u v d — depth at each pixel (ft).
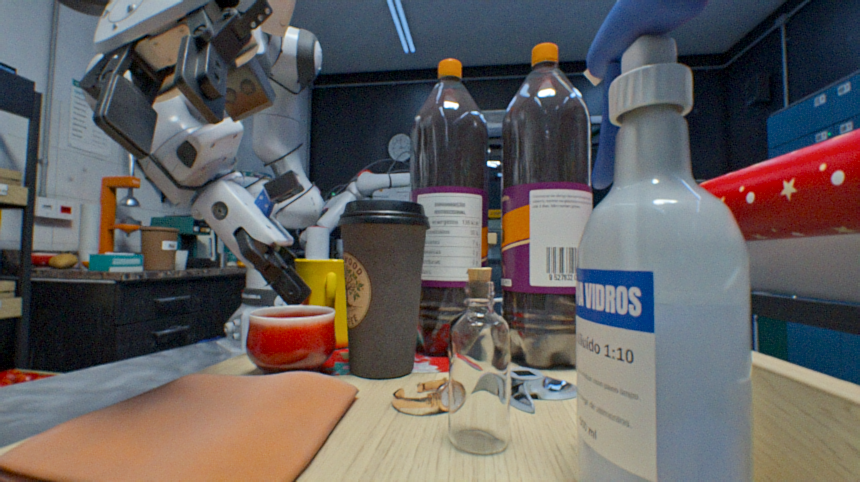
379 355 1.176
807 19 9.237
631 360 0.507
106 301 4.685
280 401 0.854
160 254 5.393
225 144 1.449
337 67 13.800
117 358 4.660
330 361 1.367
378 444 0.771
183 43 0.718
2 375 3.970
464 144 1.468
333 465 0.689
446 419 0.898
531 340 1.309
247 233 1.461
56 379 2.223
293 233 12.026
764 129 10.676
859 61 7.876
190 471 0.606
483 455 0.734
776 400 0.589
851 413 0.463
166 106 1.473
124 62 0.784
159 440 0.697
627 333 0.514
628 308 0.514
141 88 0.853
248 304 2.953
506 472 0.675
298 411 0.825
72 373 2.345
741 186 1.390
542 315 1.296
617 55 0.685
